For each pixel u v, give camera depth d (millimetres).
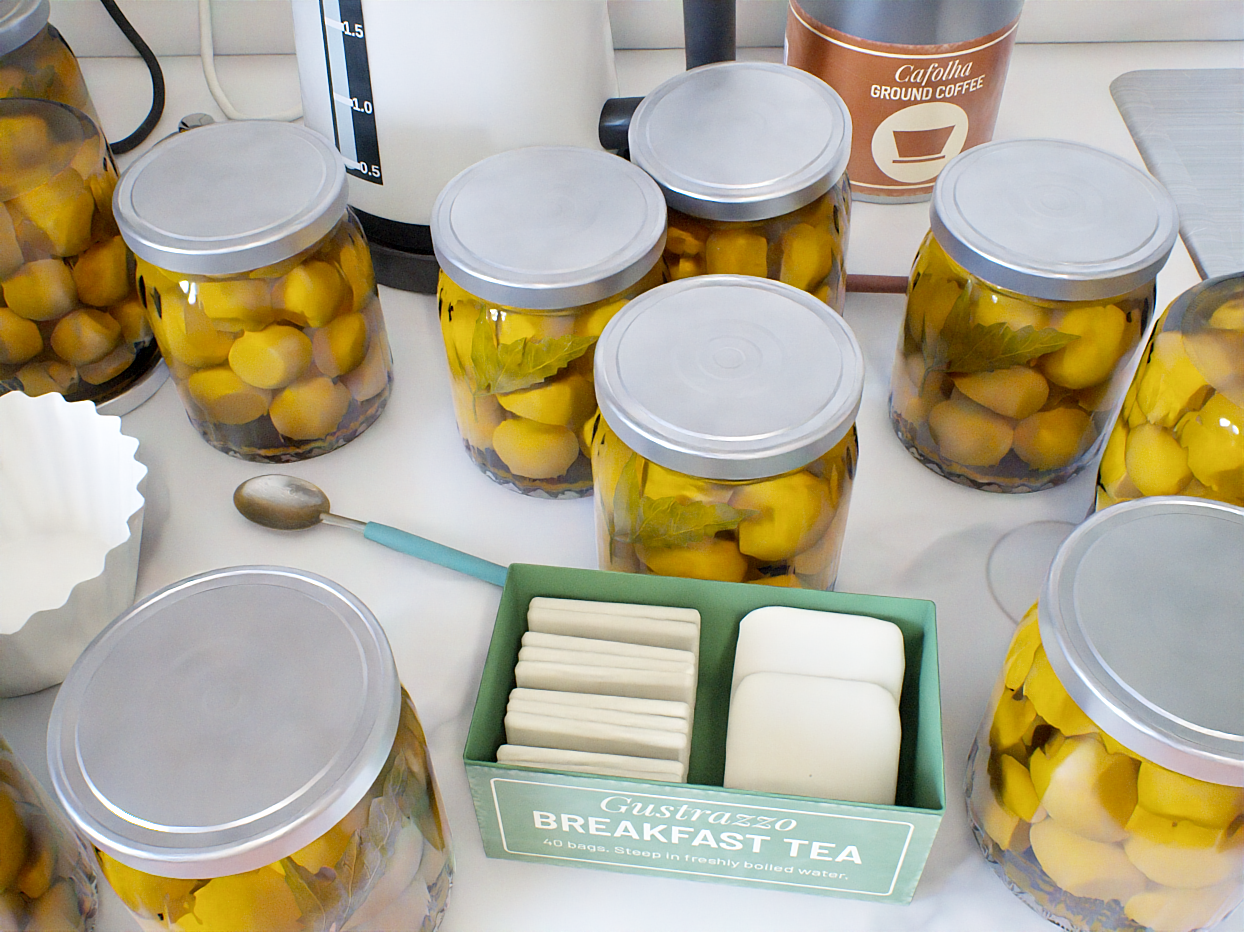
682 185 449
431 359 552
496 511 490
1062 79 701
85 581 398
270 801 285
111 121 690
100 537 482
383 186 556
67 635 411
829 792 381
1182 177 628
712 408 369
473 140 536
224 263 430
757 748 385
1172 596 319
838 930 375
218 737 297
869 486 496
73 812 284
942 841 393
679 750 364
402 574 470
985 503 488
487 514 489
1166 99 680
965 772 409
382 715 300
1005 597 457
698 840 364
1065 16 714
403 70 515
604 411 378
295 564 474
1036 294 416
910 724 407
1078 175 446
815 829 349
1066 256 414
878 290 564
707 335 391
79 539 484
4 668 407
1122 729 299
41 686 434
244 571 331
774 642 389
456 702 431
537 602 398
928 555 471
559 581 398
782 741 385
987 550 472
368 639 316
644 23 719
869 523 483
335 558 476
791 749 384
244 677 308
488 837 380
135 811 284
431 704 431
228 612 321
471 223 434
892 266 590
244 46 731
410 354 554
